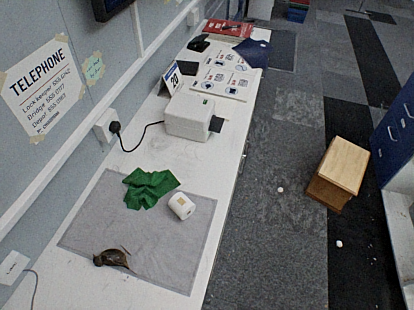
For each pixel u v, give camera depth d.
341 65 3.118
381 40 3.724
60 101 0.647
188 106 0.972
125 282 0.640
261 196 1.808
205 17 1.902
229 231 1.615
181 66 1.345
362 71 3.051
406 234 1.513
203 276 0.663
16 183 0.555
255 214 1.707
